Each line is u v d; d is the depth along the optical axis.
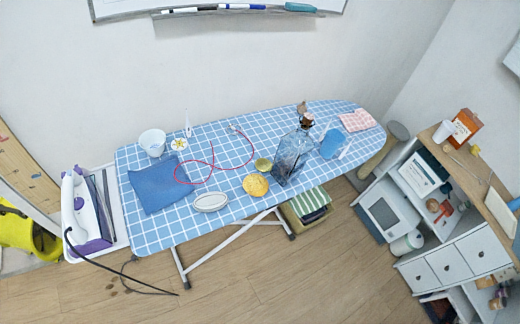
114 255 1.180
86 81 0.470
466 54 0.970
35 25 0.297
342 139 0.720
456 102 1.137
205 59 0.618
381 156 1.616
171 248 1.267
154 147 0.661
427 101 1.326
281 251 1.405
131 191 0.568
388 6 0.752
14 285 0.851
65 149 0.572
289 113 0.887
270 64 0.754
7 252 0.949
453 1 0.886
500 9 0.676
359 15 0.736
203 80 0.675
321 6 0.628
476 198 0.821
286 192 0.655
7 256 0.934
